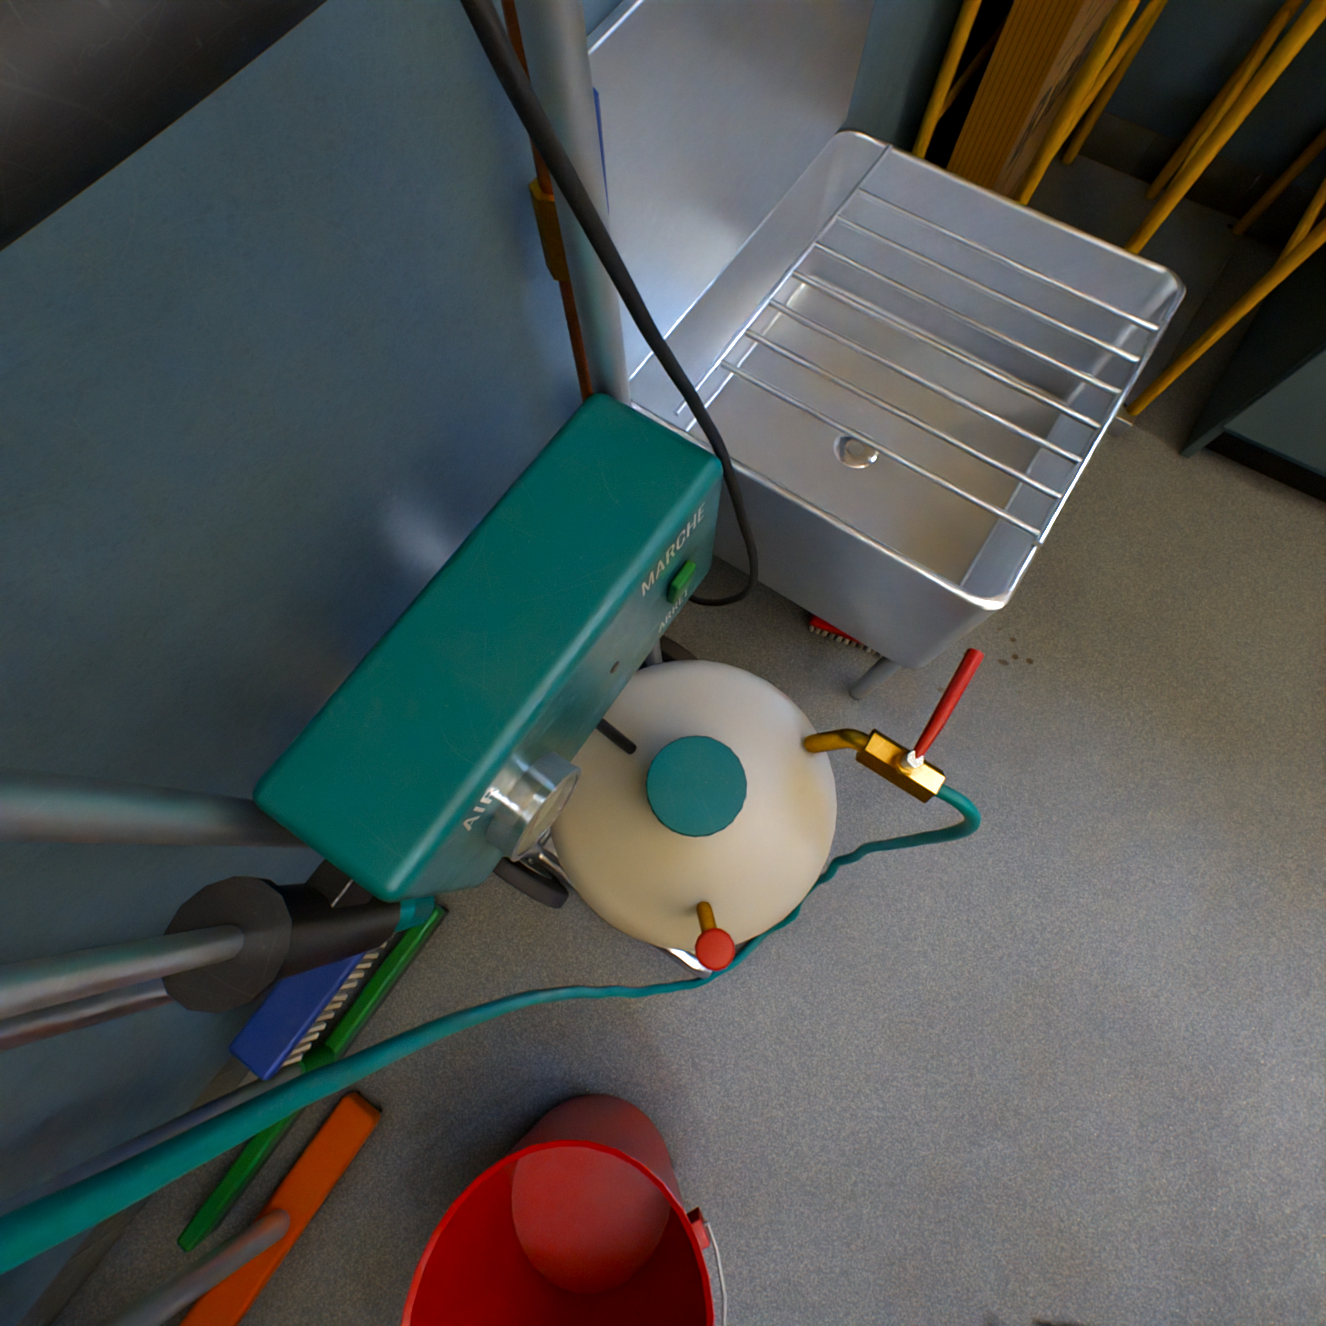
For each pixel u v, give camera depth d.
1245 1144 0.897
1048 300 0.847
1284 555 1.158
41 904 0.434
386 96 0.333
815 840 0.534
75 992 0.201
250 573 0.424
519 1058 0.913
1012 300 0.727
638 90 0.469
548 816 0.393
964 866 0.996
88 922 0.479
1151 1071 0.919
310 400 0.390
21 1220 0.165
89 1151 0.667
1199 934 0.972
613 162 0.487
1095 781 1.037
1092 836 1.011
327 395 0.399
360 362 0.406
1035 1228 0.865
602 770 0.533
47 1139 0.594
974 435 0.935
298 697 0.537
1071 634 1.110
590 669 0.346
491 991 0.937
